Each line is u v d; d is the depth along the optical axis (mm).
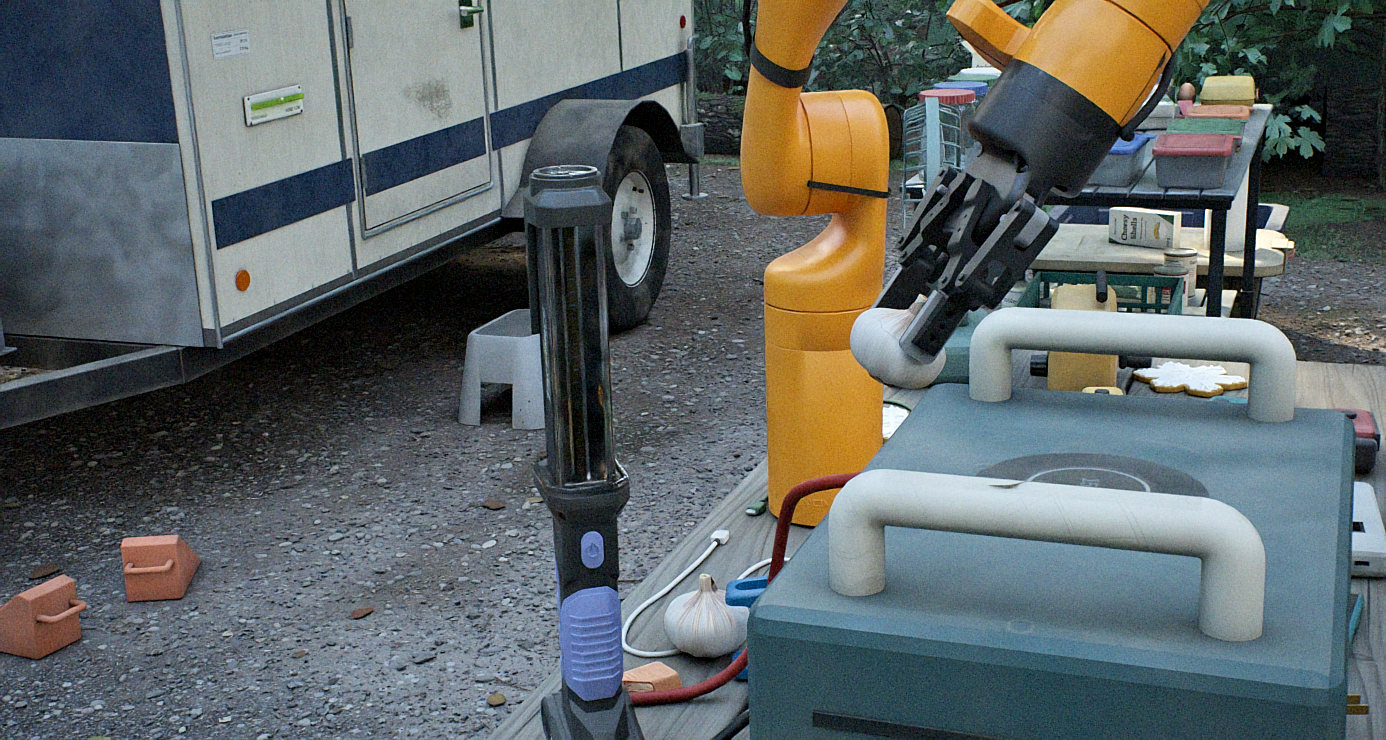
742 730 1061
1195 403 916
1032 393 942
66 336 3778
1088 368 1627
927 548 733
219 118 3607
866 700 676
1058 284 3776
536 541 3596
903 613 672
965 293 957
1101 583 693
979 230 980
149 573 3309
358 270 4142
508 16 4785
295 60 3847
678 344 5067
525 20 4883
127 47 3527
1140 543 642
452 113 4516
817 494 1366
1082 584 692
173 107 3529
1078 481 804
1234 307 4390
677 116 6025
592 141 4898
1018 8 7551
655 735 1058
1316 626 650
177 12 3459
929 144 1669
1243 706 625
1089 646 644
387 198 4240
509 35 4797
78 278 3724
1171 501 641
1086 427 883
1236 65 7333
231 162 3653
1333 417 888
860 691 676
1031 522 654
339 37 4005
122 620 3291
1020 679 651
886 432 1578
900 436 879
